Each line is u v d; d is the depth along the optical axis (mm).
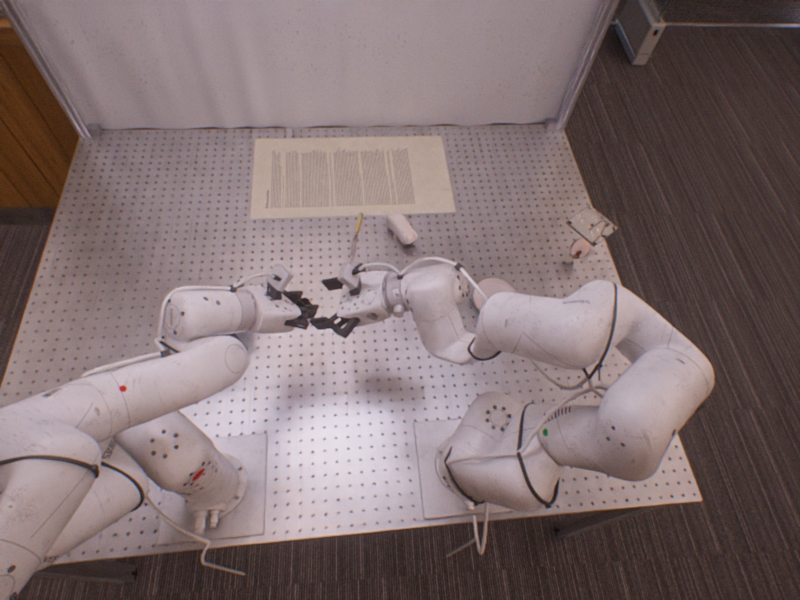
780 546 1794
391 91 1508
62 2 1220
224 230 1373
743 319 2266
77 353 1167
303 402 1142
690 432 1984
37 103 1751
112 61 1356
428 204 1462
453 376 1206
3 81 1675
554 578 1696
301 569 1661
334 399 1150
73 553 966
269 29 1315
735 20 3489
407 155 1556
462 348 816
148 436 767
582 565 1721
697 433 1983
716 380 2105
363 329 1245
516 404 841
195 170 1471
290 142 1552
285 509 1027
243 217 1396
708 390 612
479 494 757
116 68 1374
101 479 674
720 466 1924
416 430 1117
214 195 1428
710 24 3446
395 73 1457
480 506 1045
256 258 1330
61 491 531
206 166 1481
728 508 1848
